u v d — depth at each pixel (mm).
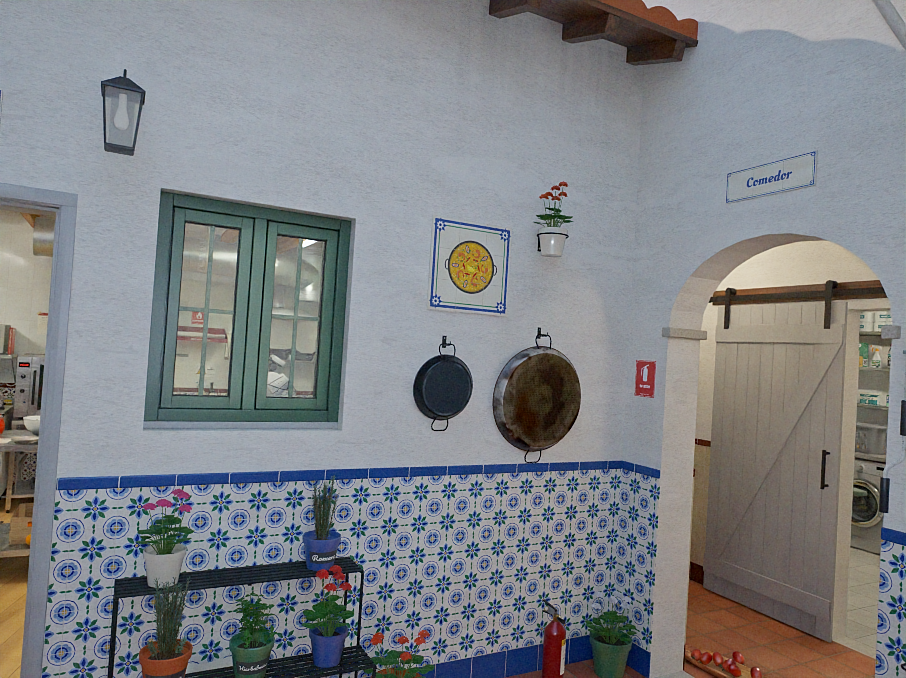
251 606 2340
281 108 2716
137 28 2461
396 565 2967
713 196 3171
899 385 2364
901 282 2381
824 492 3974
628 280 3623
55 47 2337
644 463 3461
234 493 2630
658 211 3492
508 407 3172
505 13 3100
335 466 2838
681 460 3424
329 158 2815
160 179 2502
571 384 3343
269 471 2692
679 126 3399
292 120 2738
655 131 3552
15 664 3081
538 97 3328
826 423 3991
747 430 4483
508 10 3038
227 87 2615
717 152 3167
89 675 2394
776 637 3945
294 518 2745
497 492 3218
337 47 2828
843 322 3939
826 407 3998
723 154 3134
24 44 2293
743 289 4659
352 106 2862
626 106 3607
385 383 2945
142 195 2473
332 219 2885
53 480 2332
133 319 2462
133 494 2457
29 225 6116
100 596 2408
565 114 3410
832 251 4114
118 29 2431
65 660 2357
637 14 3137
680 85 3411
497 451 3228
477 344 3170
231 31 2620
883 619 2350
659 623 3359
